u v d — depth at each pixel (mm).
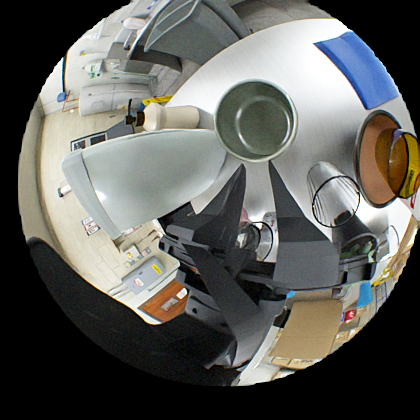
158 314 1064
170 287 1546
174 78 1190
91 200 77
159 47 317
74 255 465
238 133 208
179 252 86
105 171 76
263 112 168
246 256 51
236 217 97
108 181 84
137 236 1441
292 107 92
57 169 451
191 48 398
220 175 285
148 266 1324
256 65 137
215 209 78
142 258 1370
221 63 167
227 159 258
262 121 176
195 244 71
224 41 336
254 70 145
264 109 165
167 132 122
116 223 136
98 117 1016
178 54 468
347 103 75
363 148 72
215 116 150
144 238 1508
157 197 155
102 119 1090
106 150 70
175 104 285
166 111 185
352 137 94
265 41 94
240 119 196
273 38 81
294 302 273
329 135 123
